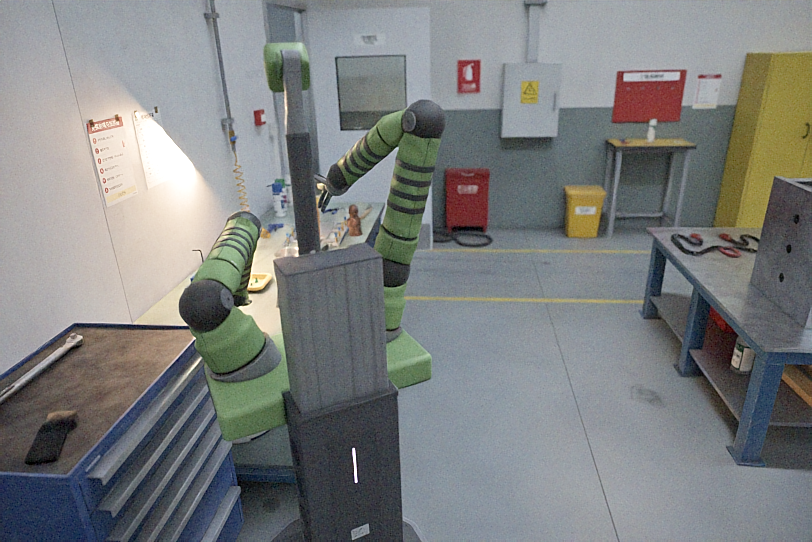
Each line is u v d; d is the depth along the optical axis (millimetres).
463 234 5477
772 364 2296
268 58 1130
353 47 4499
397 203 1352
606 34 5003
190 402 1617
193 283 1279
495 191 5653
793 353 2267
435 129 1267
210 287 1261
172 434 1502
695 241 3409
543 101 5117
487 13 5028
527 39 5061
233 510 1994
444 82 5293
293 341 1124
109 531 1291
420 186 1327
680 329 3305
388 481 1352
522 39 5084
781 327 2377
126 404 1402
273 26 4869
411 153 1292
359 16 4410
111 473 1242
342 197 4984
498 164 5544
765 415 2391
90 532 1224
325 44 4492
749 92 4887
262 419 1241
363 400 1235
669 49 5001
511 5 4985
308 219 1217
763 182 4928
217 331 1271
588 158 5439
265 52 1139
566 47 5075
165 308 2249
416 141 1276
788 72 4572
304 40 4533
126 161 2106
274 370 1354
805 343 2248
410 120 1266
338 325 1157
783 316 2469
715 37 4930
